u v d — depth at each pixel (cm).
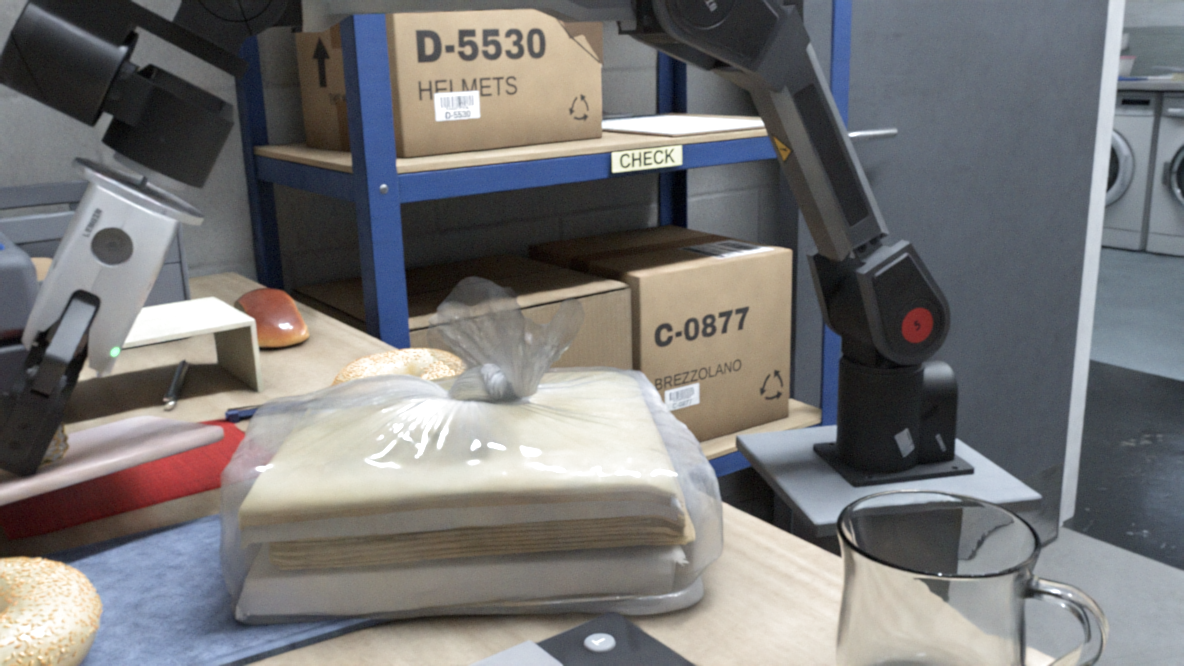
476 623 52.6
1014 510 75.9
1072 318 234.2
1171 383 359.1
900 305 74.8
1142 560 240.6
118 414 84.6
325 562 52.5
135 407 86.2
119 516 65.9
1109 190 569.9
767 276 151.1
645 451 56.5
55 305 56.0
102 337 57.1
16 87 56.3
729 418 152.7
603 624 48.8
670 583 53.5
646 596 54.1
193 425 65.9
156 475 71.8
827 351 156.6
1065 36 210.9
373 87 105.9
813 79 70.4
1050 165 216.8
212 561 58.8
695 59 73.1
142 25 56.7
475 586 52.8
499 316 125.3
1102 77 229.4
